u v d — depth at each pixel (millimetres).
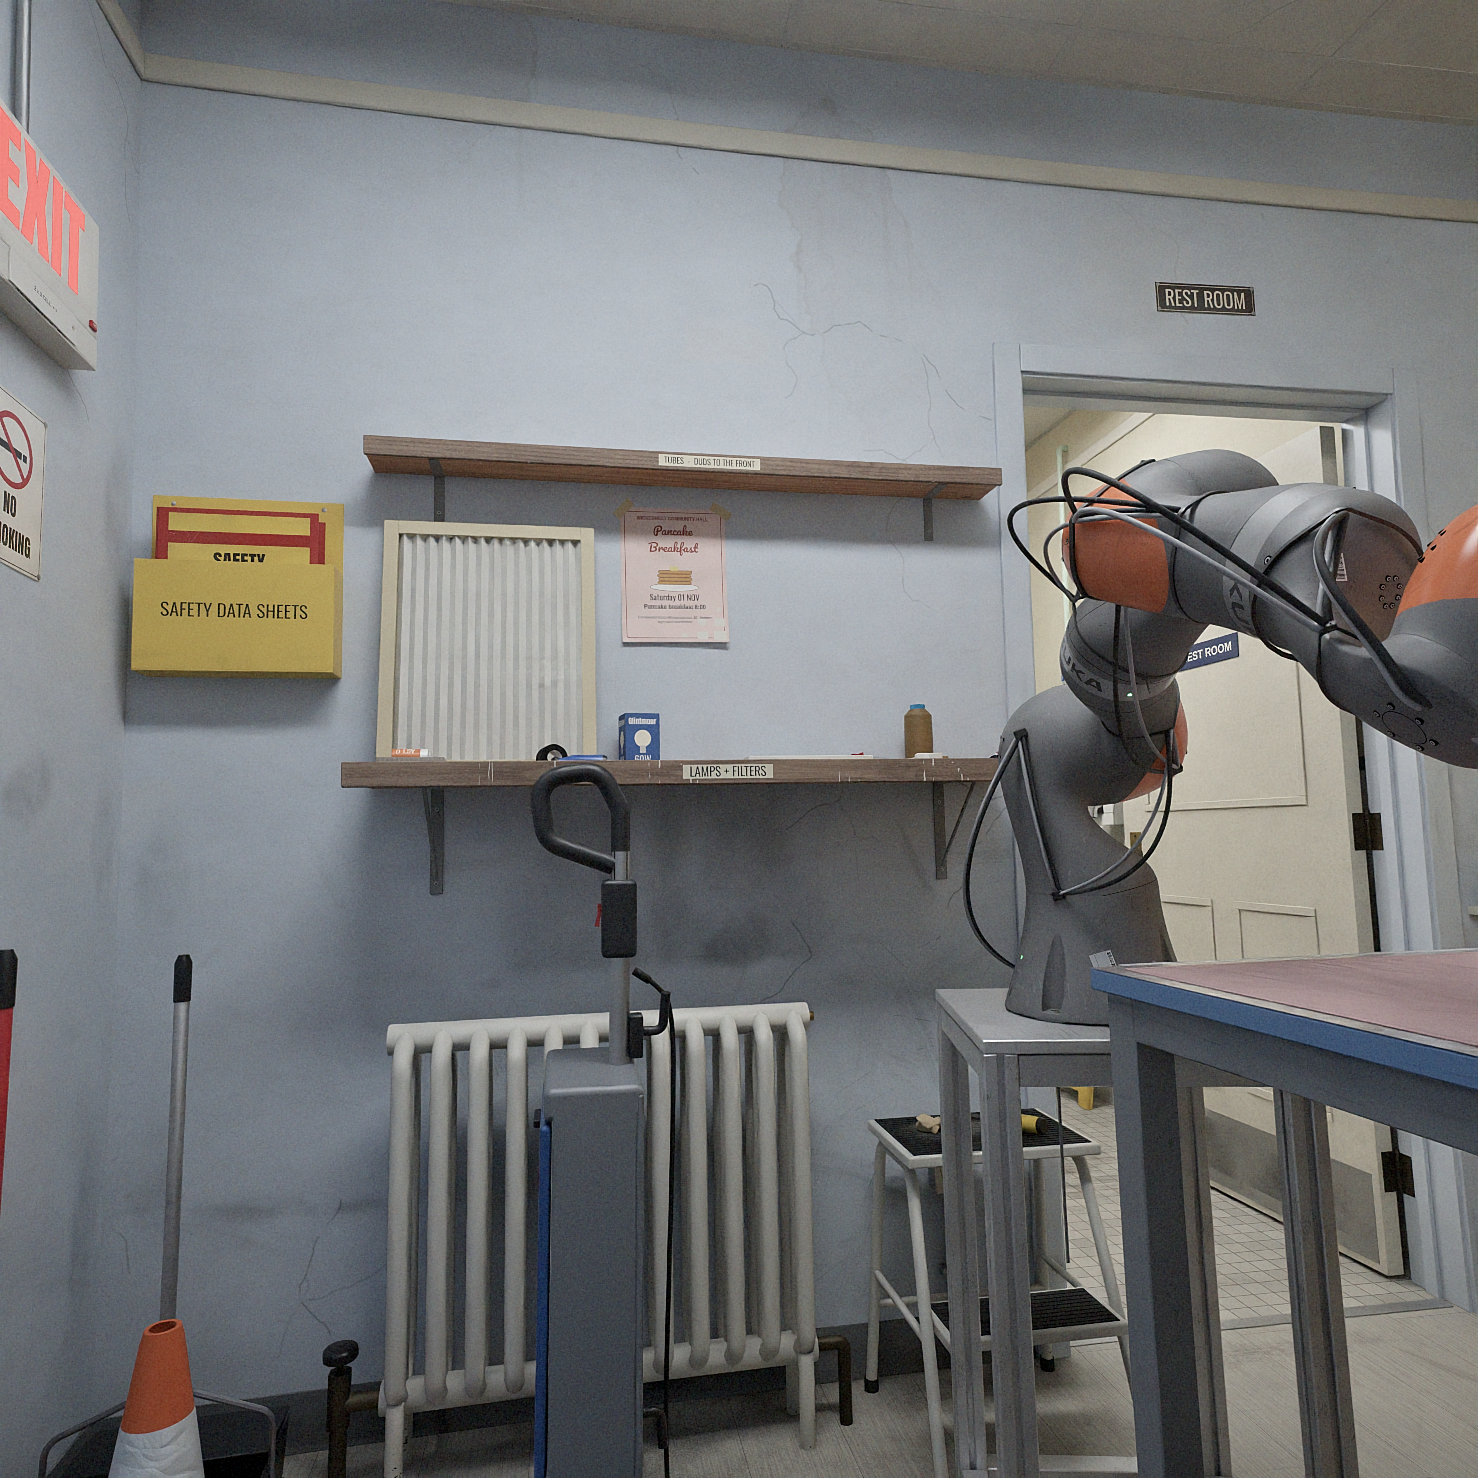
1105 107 2300
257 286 1919
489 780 1655
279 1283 1765
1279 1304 2211
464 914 1879
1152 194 2302
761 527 2057
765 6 2064
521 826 1913
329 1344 1771
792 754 2024
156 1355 1219
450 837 1887
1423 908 2270
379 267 1964
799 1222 1739
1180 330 2282
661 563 2010
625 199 2070
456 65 2031
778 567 2056
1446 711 627
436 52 2026
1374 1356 1998
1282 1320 2134
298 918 1826
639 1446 1239
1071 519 975
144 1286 1728
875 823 2042
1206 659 2900
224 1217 1759
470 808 1899
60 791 1575
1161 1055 890
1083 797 1311
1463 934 2267
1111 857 1286
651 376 2045
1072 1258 2449
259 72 1946
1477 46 2236
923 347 2162
